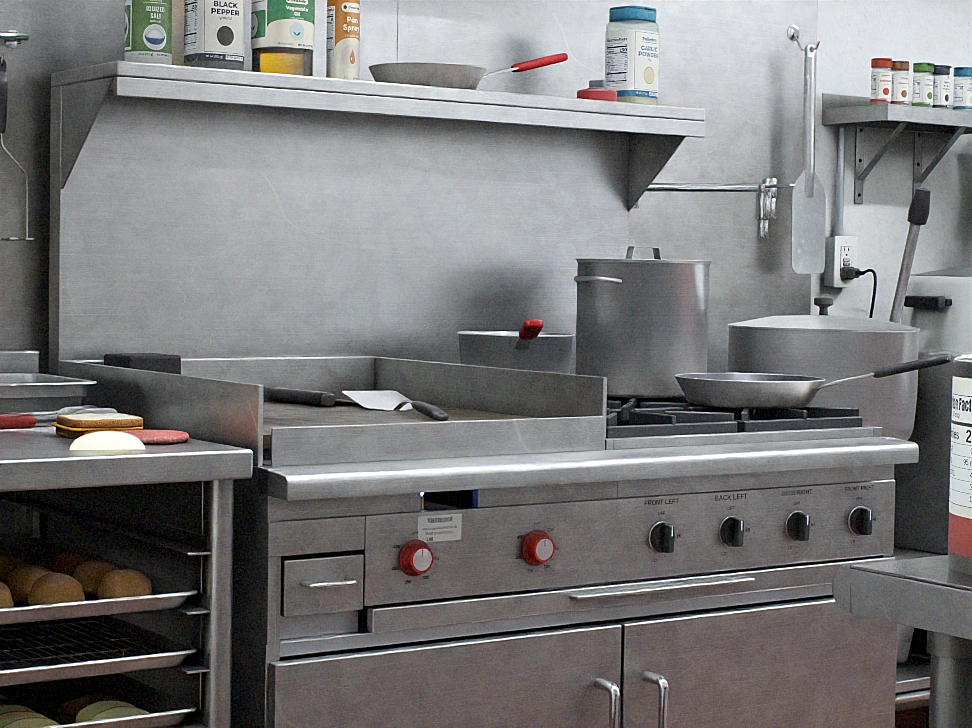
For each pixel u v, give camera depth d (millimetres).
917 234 3856
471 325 3698
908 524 3896
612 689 2905
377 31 3646
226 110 3381
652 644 3002
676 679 3033
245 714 2688
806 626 3190
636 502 2994
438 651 2773
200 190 3359
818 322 3662
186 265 3350
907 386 3678
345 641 2711
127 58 3155
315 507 2672
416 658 2752
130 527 2827
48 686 2839
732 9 4150
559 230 3808
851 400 3618
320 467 2675
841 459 3173
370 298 3566
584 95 3632
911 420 3720
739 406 3283
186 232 3347
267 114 3427
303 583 2650
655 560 3021
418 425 2798
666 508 3029
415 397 3432
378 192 3566
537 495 2889
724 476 3101
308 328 3494
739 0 4160
